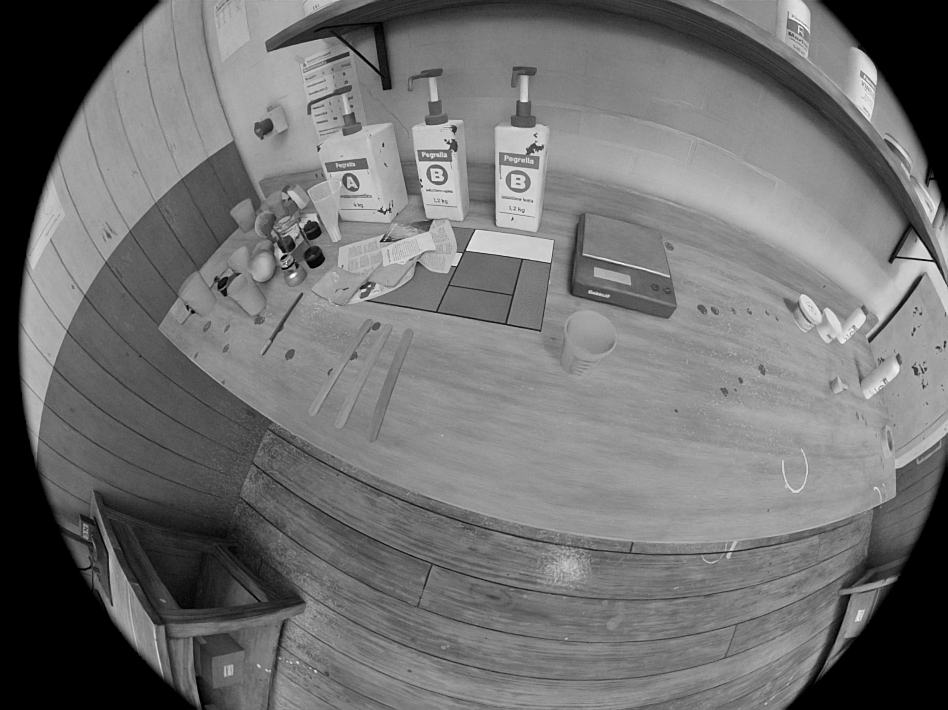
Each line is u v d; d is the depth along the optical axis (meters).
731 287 0.538
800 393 0.369
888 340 0.319
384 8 0.240
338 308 0.511
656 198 0.564
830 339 0.418
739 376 0.406
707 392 0.395
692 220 0.561
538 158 0.474
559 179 0.607
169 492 0.553
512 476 0.344
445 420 0.389
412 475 0.344
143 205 0.372
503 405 0.400
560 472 0.344
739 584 0.674
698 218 0.549
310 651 0.570
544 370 0.430
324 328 0.484
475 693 0.538
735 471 0.313
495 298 0.507
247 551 0.820
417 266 0.562
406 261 0.565
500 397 0.407
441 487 0.336
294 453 1.157
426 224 0.638
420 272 0.551
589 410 0.392
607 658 0.609
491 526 1.012
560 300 0.509
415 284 0.532
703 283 0.541
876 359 0.390
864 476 0.202
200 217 0.646
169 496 0.548
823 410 0.335
